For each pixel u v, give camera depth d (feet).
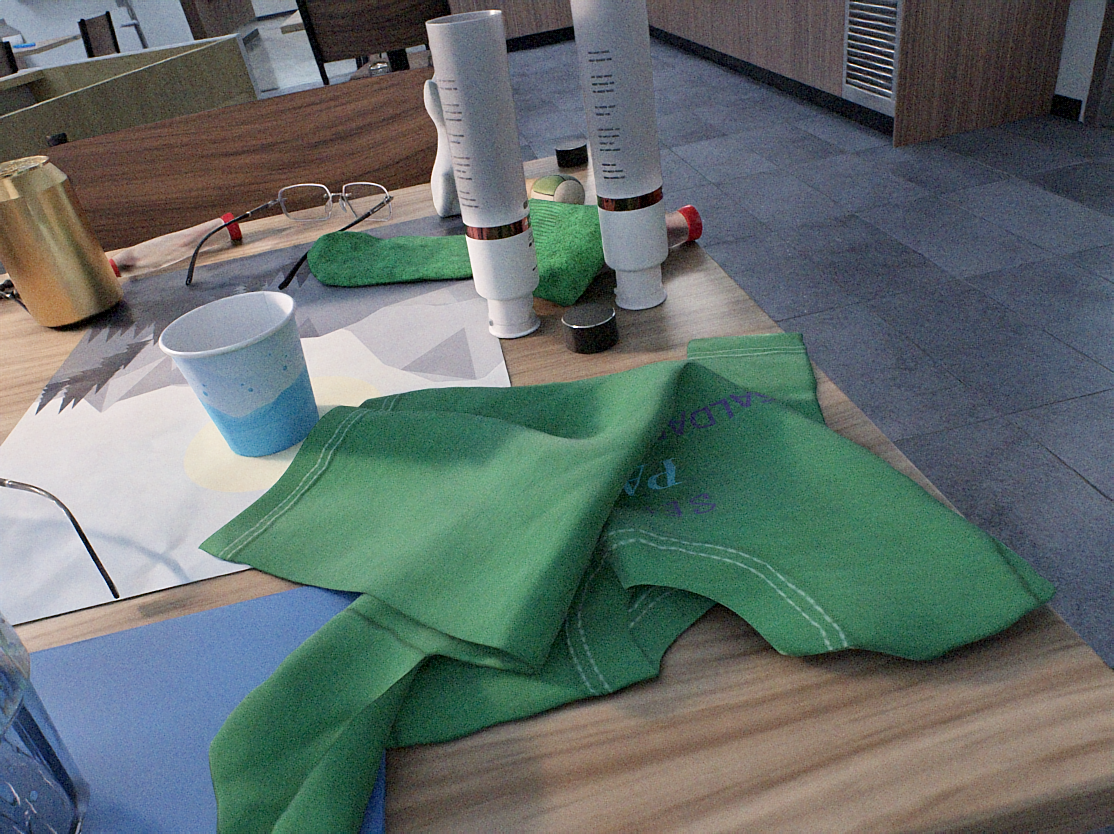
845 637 0.804
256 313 1.380
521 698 0.837
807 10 10.843
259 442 1.312
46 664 0.993
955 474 4.624
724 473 1.065
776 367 1.294
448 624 0.897
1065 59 9.264
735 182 9.429
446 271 1.830
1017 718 0.738
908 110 9.328
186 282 2.098
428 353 1.549
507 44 20.398
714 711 0.796
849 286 6.775
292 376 1.294
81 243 1.927
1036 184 7.933
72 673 0.973
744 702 0.799
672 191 9.527
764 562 0.890
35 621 1.079
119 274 2.206
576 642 0.887
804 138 10.415
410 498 1.138
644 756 0.767
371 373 1.518
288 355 1.276
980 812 0.675
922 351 5.767
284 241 2.299
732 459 1.083
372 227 2.274
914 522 0.905
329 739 0.815
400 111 3.055
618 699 0.826
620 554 0.922
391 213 2.270
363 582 0.973
